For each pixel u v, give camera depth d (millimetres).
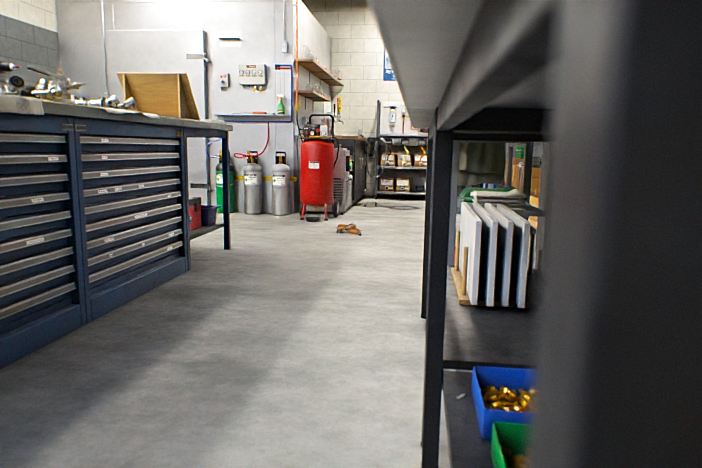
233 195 6152
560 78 117
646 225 89
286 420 1525
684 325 91
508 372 1149
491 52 270
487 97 410
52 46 6138
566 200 109
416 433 1468
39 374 1796
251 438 1428
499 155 3066
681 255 89
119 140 2516
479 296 1862
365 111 8407
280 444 1401
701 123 86
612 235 90
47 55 6062
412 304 2683
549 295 120
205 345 2084
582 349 96
